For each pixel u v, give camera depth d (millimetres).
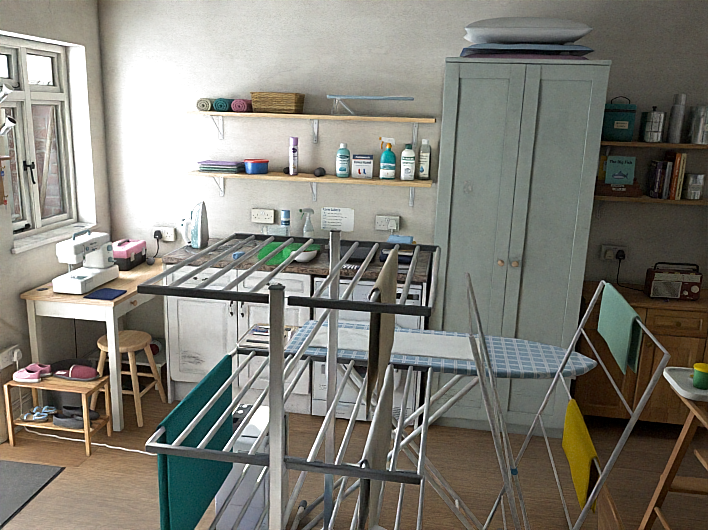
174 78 3934
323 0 3680
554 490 3031
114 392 3396
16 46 3402
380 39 3678
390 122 3777
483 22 3134
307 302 1397
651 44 3450
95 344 4148
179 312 3645
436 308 3419
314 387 3623
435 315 3429
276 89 3845
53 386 3186
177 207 4129
